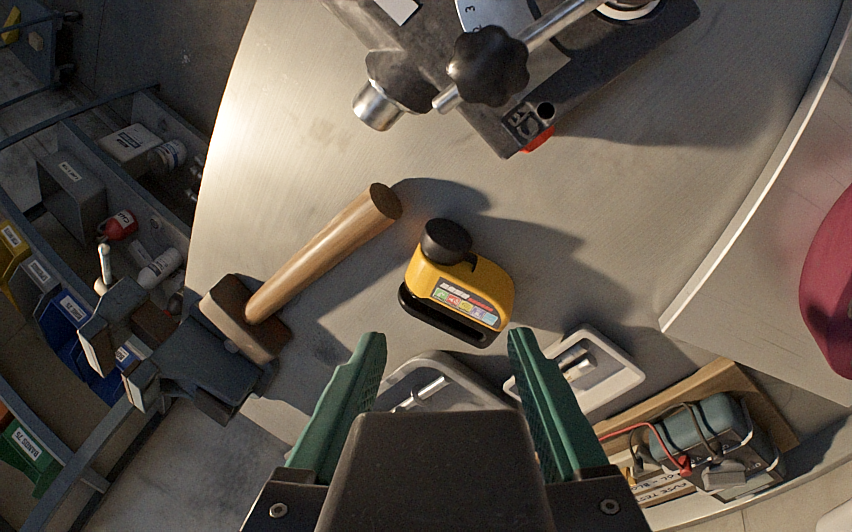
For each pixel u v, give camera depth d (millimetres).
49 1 1078
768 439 271
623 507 61
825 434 277
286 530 60
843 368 172
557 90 152
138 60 1209
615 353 270
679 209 216
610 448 354
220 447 1041
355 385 132
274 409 540
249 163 284
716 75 164
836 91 127
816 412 272
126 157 1117
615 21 130
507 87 112
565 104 154
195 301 413
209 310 353
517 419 61
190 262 385
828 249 161
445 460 52
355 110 192
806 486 275
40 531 383
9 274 622
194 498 895
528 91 154
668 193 212
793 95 151
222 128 271
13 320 777
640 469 323
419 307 278
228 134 273
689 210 214
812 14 120
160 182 1417
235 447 1071
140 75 1252
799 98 150
